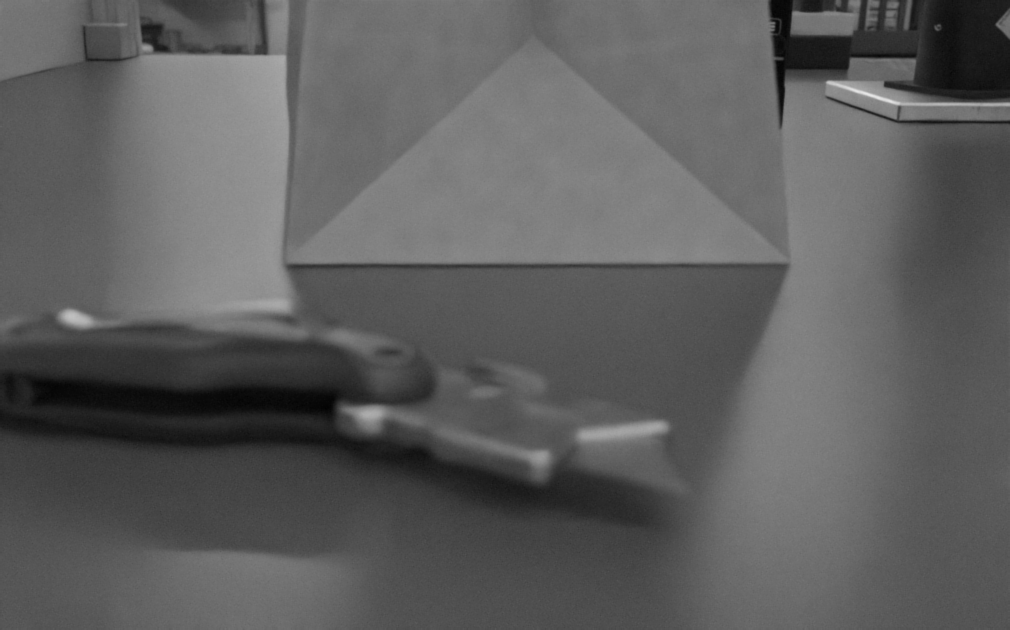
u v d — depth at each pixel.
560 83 0.391
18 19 0.996
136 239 0.405
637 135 0.386
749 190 0.374
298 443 0.233
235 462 0.223
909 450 0.231
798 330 0.308
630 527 0.199
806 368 0.279
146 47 5.316
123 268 0.366
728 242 0.377
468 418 0.212
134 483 0.214
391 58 0.365
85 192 0.489
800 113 0.777
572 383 0.267
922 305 0.332
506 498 0.209
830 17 1.109
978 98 0.754
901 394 0.262
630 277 0.360
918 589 0.179
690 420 0.246
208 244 0.399
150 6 5.627
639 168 0.383
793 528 0.199
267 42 5.697
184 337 0.232
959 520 0.202
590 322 0.314
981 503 0.208
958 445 0.234
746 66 0.361
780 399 0.258
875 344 0.297
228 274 0.360
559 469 0.200
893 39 1.486
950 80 0.774
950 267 0.375
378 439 0.221
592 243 0.376
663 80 0.376
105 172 0.537
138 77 0.998
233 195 0.485
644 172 0.383
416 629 0.167
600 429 0.207
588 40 0.385
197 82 0.958
